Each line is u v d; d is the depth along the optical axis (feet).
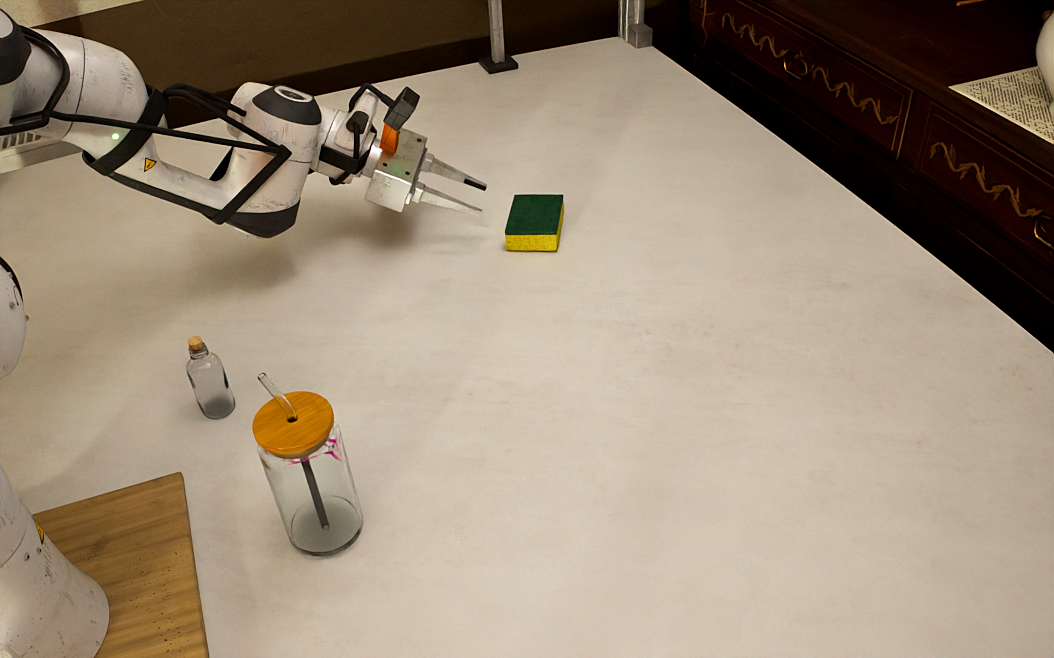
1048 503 2.669
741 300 3.535
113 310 3.716
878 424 2.979
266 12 5.596
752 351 3.299
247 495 2.889
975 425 2.946
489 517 2.773
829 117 5.144
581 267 3.758
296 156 3.376
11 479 2.987
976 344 3.263
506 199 4.210
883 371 3.178
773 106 5.622
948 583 2.479
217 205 3.337
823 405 3.064
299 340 3.488
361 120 3.565
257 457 3.017
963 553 2.554
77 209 4.414
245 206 3.391
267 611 2.544
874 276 3.616
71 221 4.325
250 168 3.349
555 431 3.041
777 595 2.496
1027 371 3.134
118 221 4.287
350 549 2.704
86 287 3.864
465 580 2.599
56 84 2.676
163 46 5.478
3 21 2.305
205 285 3.814
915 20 4.684
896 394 3.084
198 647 2.413
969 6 4.865
